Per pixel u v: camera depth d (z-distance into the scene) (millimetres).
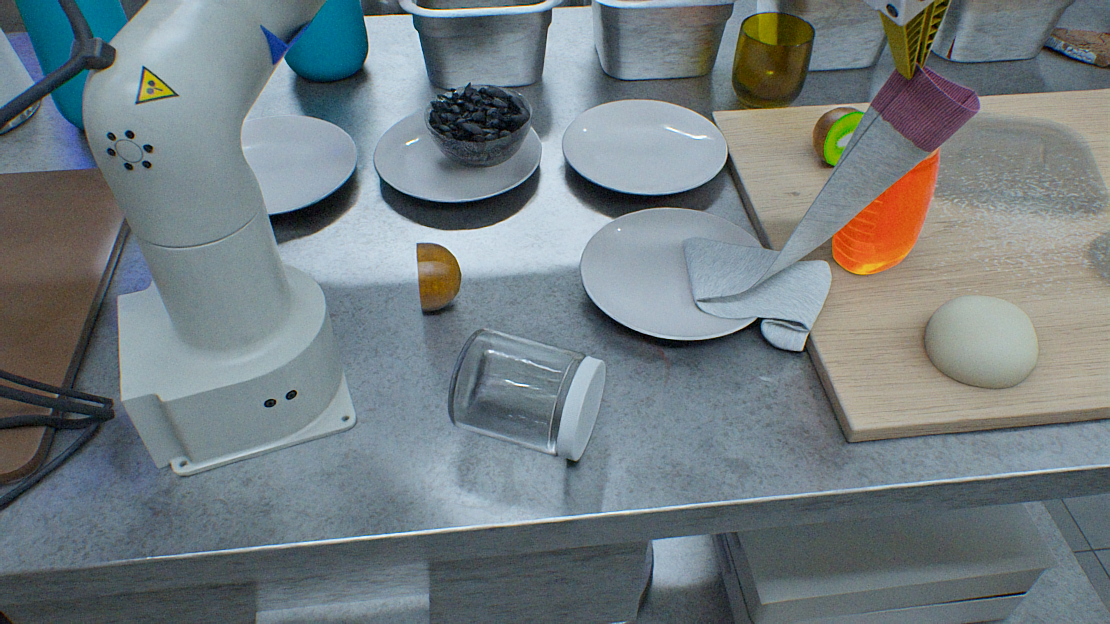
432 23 902
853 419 625
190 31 483
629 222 785
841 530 1179
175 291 542
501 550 602
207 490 599
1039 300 714
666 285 738
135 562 561
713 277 728
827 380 658
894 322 695
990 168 845
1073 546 1562
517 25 913
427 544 586
